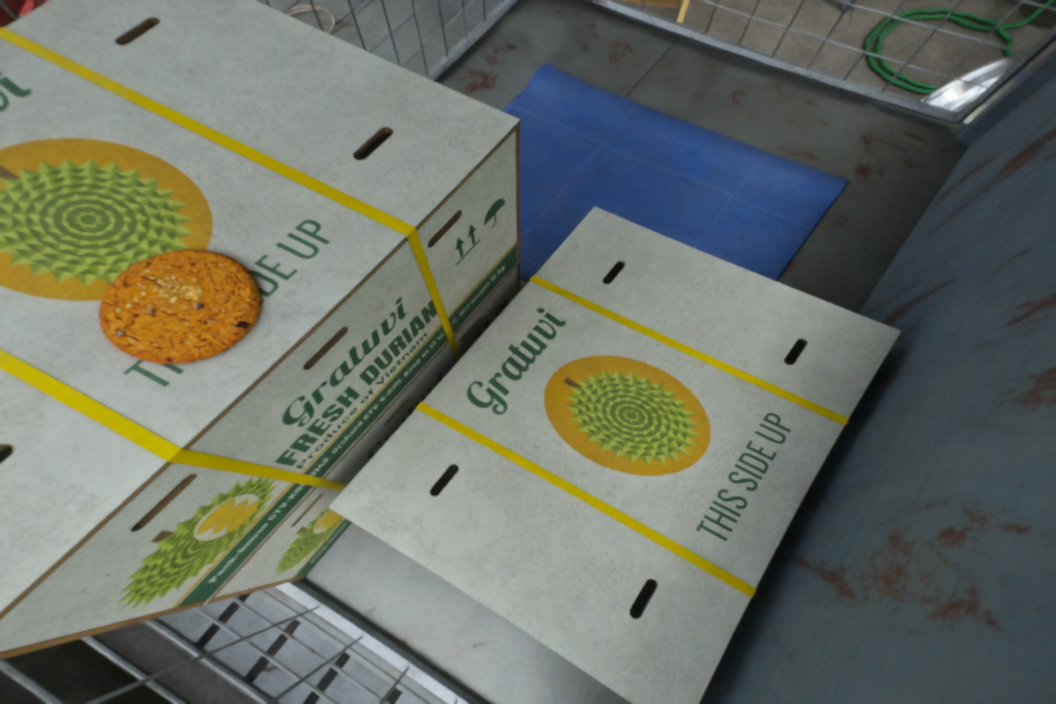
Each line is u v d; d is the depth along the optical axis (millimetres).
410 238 463
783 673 523
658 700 560
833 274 1068
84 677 1352
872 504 565
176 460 388
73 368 408
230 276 429
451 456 654
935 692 372
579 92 1234
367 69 528
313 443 560
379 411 663
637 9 1313
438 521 625
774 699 512
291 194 472
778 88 1257
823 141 1197
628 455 654
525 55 1304
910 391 652
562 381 691
